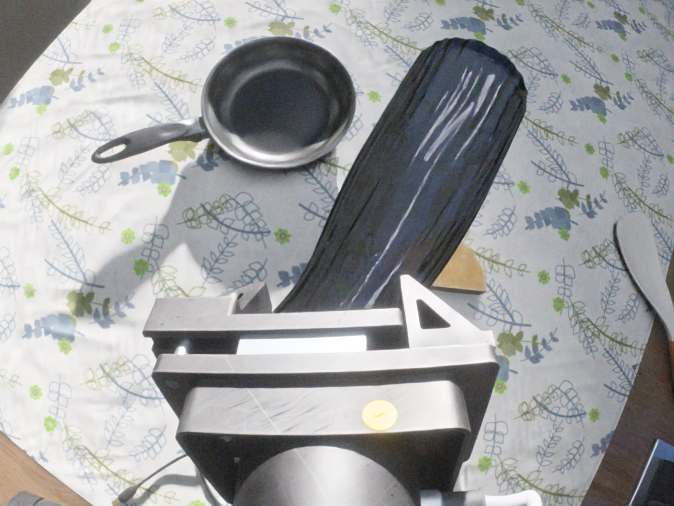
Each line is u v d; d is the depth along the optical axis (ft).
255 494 0.331
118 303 1.626
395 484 0.343
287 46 1.890
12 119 1.734
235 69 1.869
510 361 1.777
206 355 0.414
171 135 1.664
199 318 0.457
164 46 1.919
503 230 1.914
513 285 1.859
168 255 1.699
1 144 1.699
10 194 1.655
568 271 1.912
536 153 2.037
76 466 1.440
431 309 0.565
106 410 1.518
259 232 1.770
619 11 2.438
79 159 1.738
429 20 2.149
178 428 0.365
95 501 1.416
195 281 1.690
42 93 1.785
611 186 2.062
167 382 0.409
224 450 0.477
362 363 0.397
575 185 2.028
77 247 1.651
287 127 1.877
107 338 1.587
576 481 1.681
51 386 1.503
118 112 1.812
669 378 1.861
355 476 0.332
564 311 1.863
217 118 1.811
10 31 2.434
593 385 1.798
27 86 1.783
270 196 1.812
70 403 1.500
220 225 1.756
